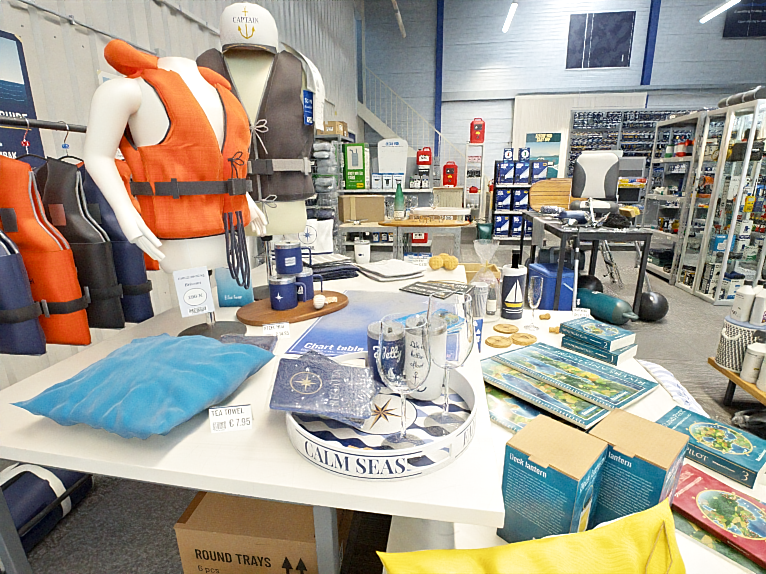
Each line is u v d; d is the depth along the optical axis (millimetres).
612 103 9478
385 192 6535
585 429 999
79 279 1204
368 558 1244
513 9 7633
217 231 966
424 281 1665
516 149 10126
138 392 645
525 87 9928
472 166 10667
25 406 660
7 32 2013
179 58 896
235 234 1026
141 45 2941
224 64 1213
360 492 552
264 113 1216
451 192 9063
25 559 825
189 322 1222
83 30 2491
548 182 4483
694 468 840
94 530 1343
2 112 2016
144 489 1530
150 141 865
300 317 1206
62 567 1207
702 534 697
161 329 1167
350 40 9121
